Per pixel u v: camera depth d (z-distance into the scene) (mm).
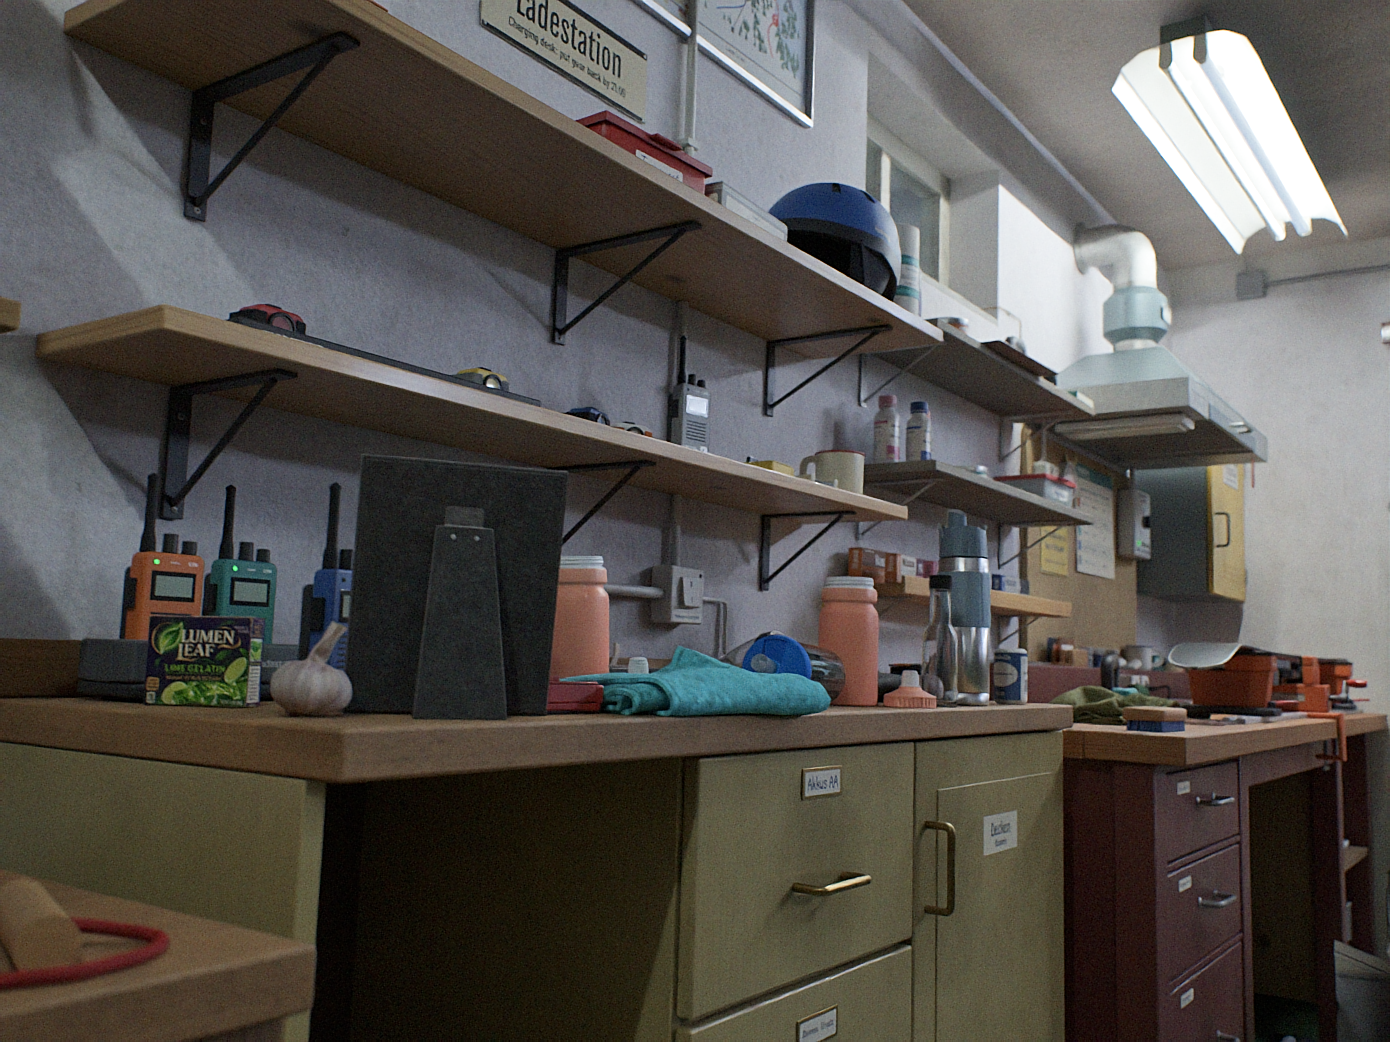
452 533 944
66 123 1130
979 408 2876
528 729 911
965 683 1663
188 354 1063
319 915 1307
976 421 2858
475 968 1239
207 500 1230
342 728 778
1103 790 1964
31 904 581
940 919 1512
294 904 783
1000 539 2937
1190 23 2586
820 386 2260
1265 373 4134
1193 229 3878
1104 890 1947
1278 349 4119
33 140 1105
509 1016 1206
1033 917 1767
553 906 1189
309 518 1328
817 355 2190
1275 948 3369
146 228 1189
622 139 1483
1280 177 3286
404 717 917
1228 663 2654
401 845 1320
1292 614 4007
